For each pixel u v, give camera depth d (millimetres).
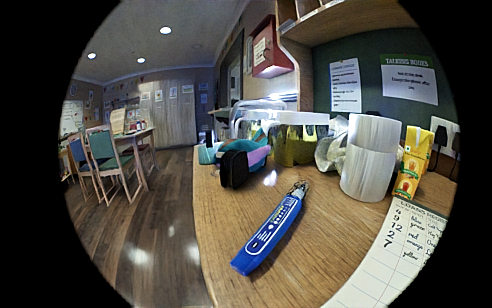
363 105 369
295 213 115
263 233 89
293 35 424
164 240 714
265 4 791
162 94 2860
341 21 255
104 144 728
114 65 1516
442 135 95
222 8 1196
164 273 448
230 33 1867
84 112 1259
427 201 78
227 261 78
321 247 86
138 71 2555
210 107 4032
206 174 226
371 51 272
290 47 473
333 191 168
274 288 56
